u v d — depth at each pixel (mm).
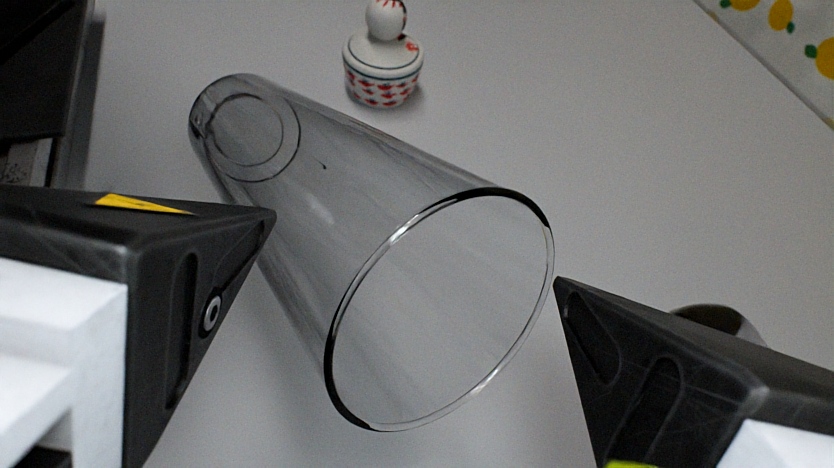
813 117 471
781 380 52
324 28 462
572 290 98
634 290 325
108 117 363
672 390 63
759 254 357
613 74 473
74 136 348
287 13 470
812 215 388
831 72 456
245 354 270
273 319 284
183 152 351
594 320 88
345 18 476
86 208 54
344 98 406
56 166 312
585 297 92
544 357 289
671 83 475
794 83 491
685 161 409
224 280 79
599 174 387
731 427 51
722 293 332
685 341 62
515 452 255
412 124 396
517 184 370
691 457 56
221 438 243
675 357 63
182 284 61
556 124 418
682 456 57
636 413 69
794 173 417
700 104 460
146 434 58
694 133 433
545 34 501
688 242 356
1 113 293
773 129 451
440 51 461
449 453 251
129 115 366
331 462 242
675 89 470
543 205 361
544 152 395
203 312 69
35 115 295
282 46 438
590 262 335
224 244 72
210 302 71
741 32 536
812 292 342
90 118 360
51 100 304
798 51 481
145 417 57
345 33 461
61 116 297
